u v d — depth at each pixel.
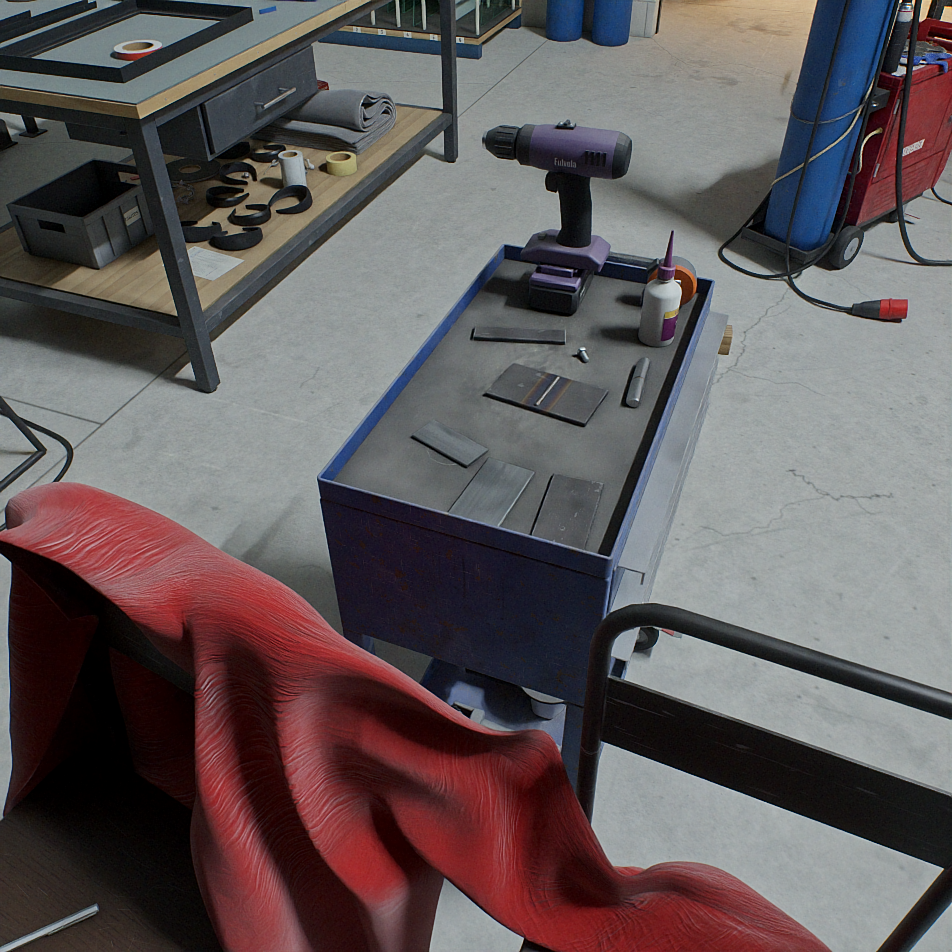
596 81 4.656
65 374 2.600
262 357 2.659
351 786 0.738
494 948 1.372
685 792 1.568
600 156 1.118
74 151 3.964
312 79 2.598
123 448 2.331
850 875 1.453
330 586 1.951
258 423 2.408
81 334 2.770
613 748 1.637
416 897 0.799
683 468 1.138
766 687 1.736
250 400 2.491
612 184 3.623
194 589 0.625
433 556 0.965
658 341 1.186
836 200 2.897
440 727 0.727
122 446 2.337
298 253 2.775
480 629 1.020
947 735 1.650
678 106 4.343
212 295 2.509
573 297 1.234
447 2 3.377
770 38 5.247
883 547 2.025
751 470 2.237
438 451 1.028
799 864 1.468
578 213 1.193
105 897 0.800
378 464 1.011
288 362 2.637
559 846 0.748
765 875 1.454
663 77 4.697
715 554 2.014
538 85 4.615
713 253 3.146
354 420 2.414
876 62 2.601
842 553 2.012
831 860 1.472
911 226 3.297
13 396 2.517
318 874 0.811
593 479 0.987
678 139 4.003
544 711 1.514
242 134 2.345
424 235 3.280
